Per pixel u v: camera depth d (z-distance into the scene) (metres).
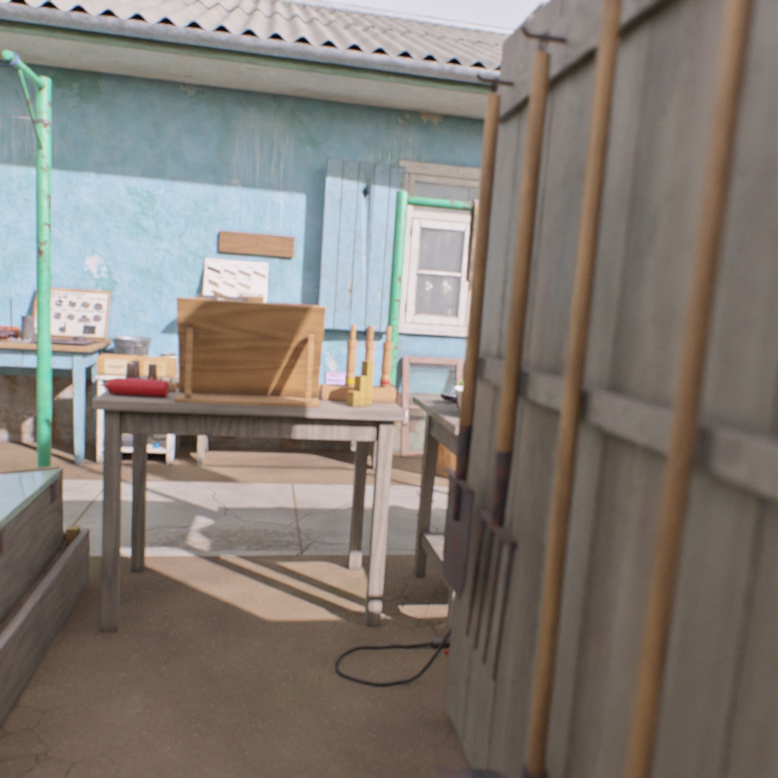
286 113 4.480
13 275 4.329
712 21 0.834
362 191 4.646
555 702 1.179
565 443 1.036
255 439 4.770
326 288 4.581
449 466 4.252
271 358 2.148
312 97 4.468
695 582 0.819
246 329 2.084
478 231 1.480
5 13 3.478
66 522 3.067
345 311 4.638
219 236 4.522
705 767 0.788
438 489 4.035
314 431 2.172
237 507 3.444
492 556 1.520
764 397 0.720
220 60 3.807
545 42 1.182
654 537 0.909
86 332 4.325
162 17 4.038
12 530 1.869
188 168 4.423
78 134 4.275
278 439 4.799
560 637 1.171
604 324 1.065
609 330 1.049
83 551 2.374
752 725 0.719
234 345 2.106
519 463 1.389
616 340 1.033
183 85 4.342
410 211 4.699
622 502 0.992
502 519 1.308
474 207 2.615
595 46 1.093
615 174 1.051
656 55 0.953
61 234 4.344
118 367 4.024
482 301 1.503
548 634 1.079
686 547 0.839
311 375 2.120
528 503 1.334
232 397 2.140
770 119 0.729
